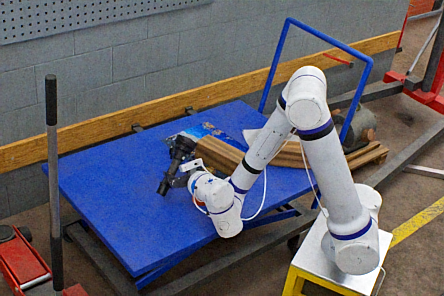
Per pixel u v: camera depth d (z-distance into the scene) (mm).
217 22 3105
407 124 4073
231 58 3331
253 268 2759
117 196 2291
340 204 1884
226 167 2461
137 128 2956
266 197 2386
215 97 3380
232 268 2496
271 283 2691
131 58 2853
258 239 2610
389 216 3191
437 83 3971
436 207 3302
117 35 2723
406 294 2712
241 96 3574
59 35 2516
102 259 2419
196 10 2962
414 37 5516
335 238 1972
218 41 3188
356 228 1914
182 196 2334
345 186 1856
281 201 2381
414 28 5727
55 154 1692
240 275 2713
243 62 3417
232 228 2067
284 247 2902
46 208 2950
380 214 3198
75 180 2344
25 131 2666
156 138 2658
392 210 3239
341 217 1914
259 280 2699
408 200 3332
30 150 2710
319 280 2193
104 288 2558
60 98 2699
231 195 2012
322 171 1825
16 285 2337
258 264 2785
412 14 5848
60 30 2483
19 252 2507
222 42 3212
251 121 2870
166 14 2848
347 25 3916
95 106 2864
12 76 2469
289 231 2676
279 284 2690
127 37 2768
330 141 1772
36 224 2844
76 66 2663
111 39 2712
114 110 2960
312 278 2205
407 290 2735
